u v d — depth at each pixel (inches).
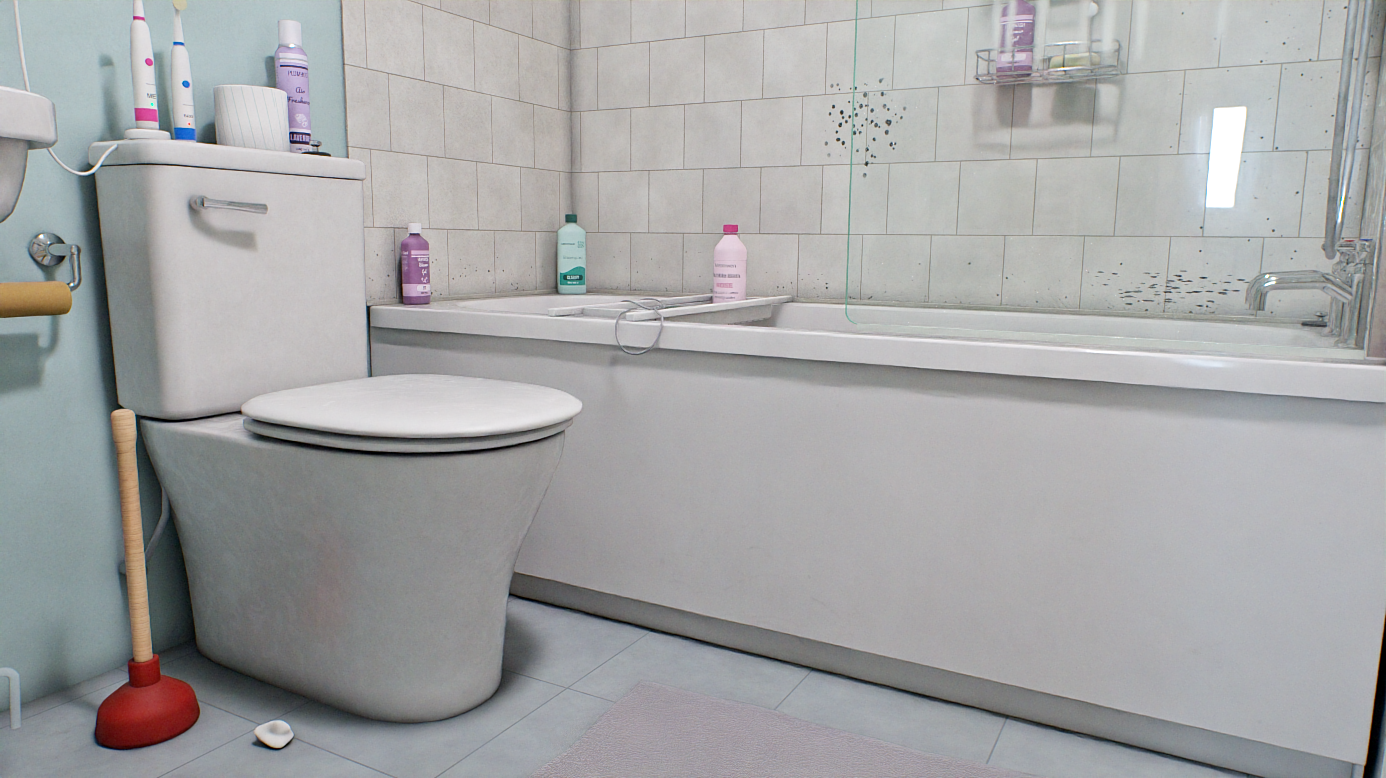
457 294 81.64
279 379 58.79
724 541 60.18
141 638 50.32
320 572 51.24
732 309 74.61
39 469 53.48
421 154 76.62
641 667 59.31
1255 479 45.27
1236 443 45.46
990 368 50.21
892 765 47.77
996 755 49.57
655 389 61.24
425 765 47.97
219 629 57.93
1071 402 48.89
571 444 65.18
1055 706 52.40
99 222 55.23
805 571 57.64
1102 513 48.85
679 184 88.74
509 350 66.79
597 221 93.77
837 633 57.13
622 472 63.37
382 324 72.01
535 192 89.80
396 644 50.97
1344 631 44.29
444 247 79.79
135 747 49.16
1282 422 44.42
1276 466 44.77
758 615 59.66
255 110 57.65
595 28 91.02
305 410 48.32
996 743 50.76
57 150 52.91
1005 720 53.24
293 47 61.98
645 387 61.60
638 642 63.00
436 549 48.77
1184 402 46.33
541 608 68.62
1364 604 43.76
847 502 55.71
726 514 59.85
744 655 61.21
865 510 55.22
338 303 62.23
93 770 47.16
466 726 51.86
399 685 51.56
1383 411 42.46
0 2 49.87
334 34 68.56
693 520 61.12
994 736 51.49
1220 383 45.05
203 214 53.35
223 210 54.40
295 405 49.50
